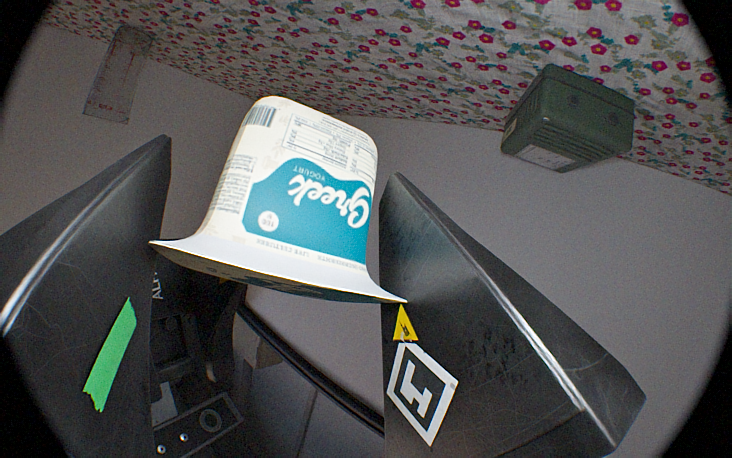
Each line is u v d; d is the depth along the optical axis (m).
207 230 0.052
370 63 0.341
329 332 0.606
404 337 0.062
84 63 0.324
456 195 0.473
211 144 0.639
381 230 0.078
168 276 0.145
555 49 0.181
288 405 0.925
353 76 0.401
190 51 0.391
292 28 0.284
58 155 0.336
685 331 0.212
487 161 0.445
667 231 0.255
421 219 0.062
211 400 0.160
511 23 0.176
